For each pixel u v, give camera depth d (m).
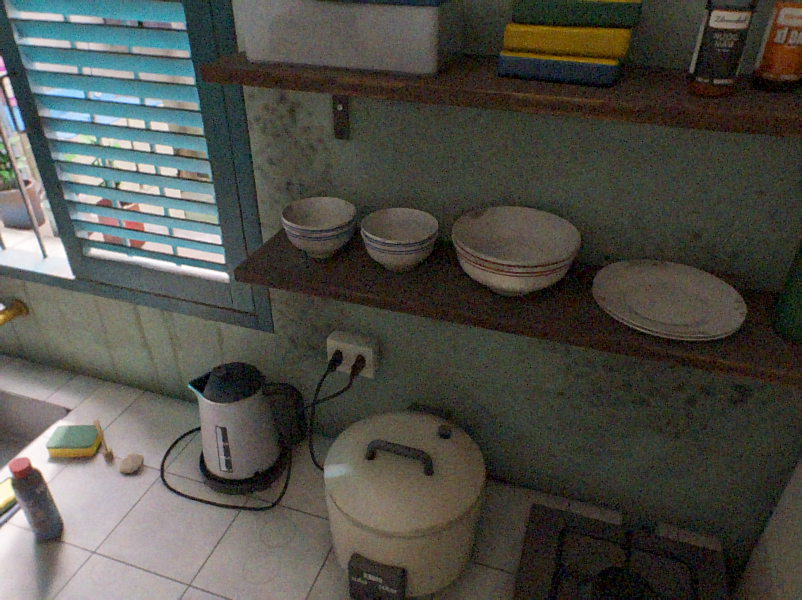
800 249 0.734
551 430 1.138
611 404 1.066
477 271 0.810
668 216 0.870
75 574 1.058
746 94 0.658
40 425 1.483
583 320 0.807
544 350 1.052
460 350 1.110
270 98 0.972
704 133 0.800
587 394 1.071
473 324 0.824
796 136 0.591
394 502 0.916
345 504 0.933
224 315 1.254
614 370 1.028
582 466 1.159
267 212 1.088
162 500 1.193
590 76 0.670
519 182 0.913
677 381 1.001
